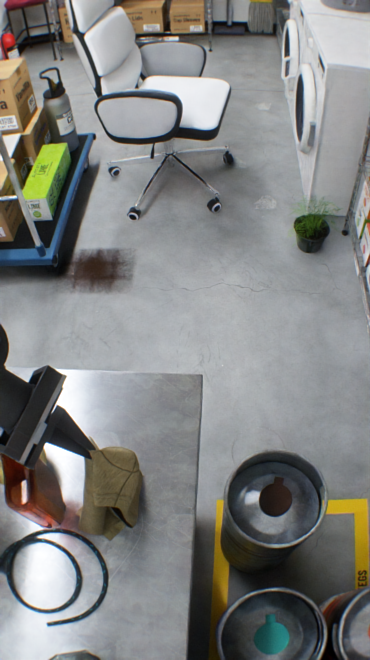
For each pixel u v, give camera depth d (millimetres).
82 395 874
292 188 2455
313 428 1767
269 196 2424
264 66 3221
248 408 1824
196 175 2333
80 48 1723
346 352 1931
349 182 2134
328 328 1994
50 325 2057
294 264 2180
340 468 1678
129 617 665
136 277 2174
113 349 1982
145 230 2325
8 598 677
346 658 846
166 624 658
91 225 2363
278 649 891
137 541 733
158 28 3302
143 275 2178
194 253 2234
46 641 640
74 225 2371
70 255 2264
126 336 2012
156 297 2111
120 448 583
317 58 1800
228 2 3308
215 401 1845
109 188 2507
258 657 917
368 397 1820
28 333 2041
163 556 718
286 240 2259
